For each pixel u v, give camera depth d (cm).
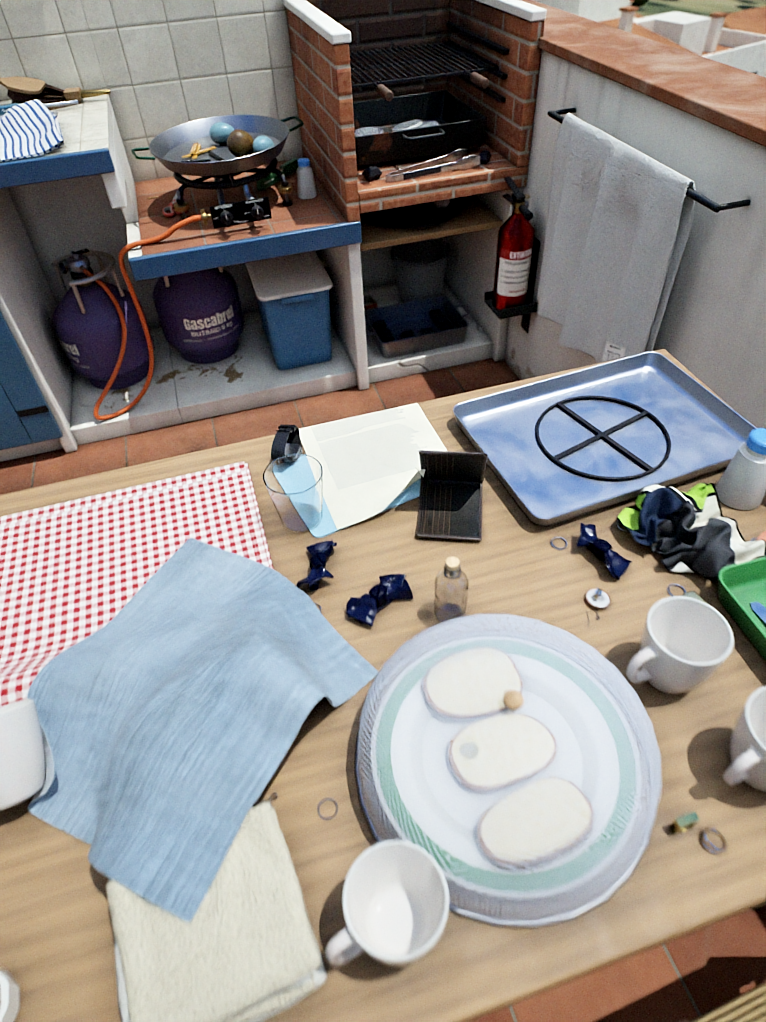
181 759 59.7
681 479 93.3
